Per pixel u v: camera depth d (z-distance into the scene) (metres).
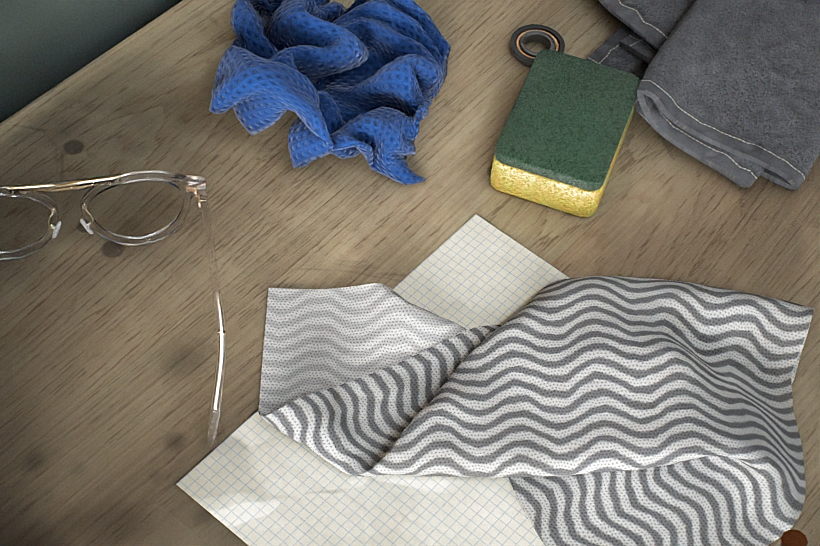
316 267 0.808
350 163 0.856
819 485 0.745
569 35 0.935
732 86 0.879
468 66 0.911
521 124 0.840
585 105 0.853
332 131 0.847
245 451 0.734
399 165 0.841
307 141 0.824
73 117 0.863
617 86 0.864
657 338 0.757
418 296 0.800
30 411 0.740
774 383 0.779
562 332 0.765
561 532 0.716
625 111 0.852
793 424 0.763
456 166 0.860
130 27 0.930
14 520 0.702
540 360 0.755
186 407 0.748
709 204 0.856
